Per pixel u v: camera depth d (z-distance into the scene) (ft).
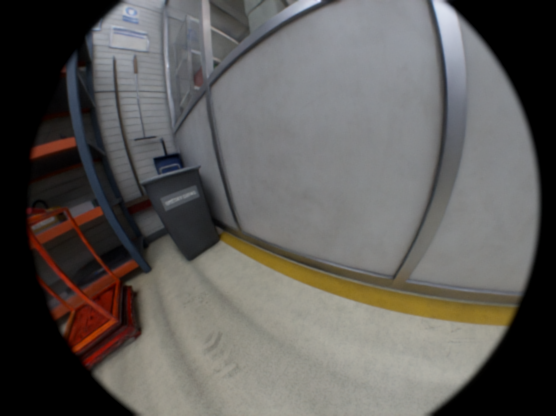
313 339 0.816
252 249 2.198
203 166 2.355
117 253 1.427
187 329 0.873
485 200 0.357
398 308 0.834
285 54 0.755
